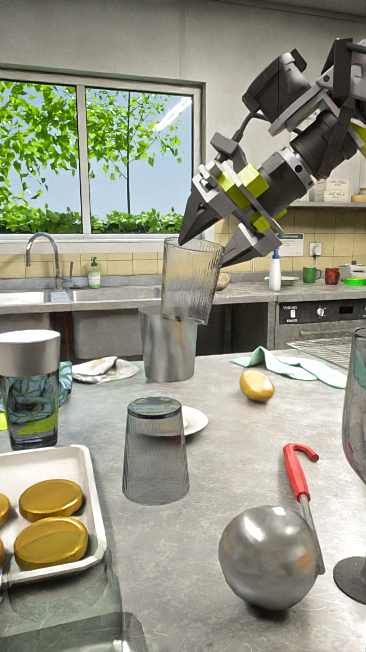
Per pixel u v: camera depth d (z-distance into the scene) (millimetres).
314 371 973
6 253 2507
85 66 2444
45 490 505
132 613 336
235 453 624
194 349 947
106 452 628
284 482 550
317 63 2799
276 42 2705
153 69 2542
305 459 607
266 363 1012
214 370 1008
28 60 2365
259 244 606
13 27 2319
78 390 880
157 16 2497
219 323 2939
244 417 747
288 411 772
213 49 2612
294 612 361
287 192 532
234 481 553
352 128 500
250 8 2627
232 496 521
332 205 2707
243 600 373
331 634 341
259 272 2931
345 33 2813
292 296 2318
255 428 705
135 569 408
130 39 2481
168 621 353
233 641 335
